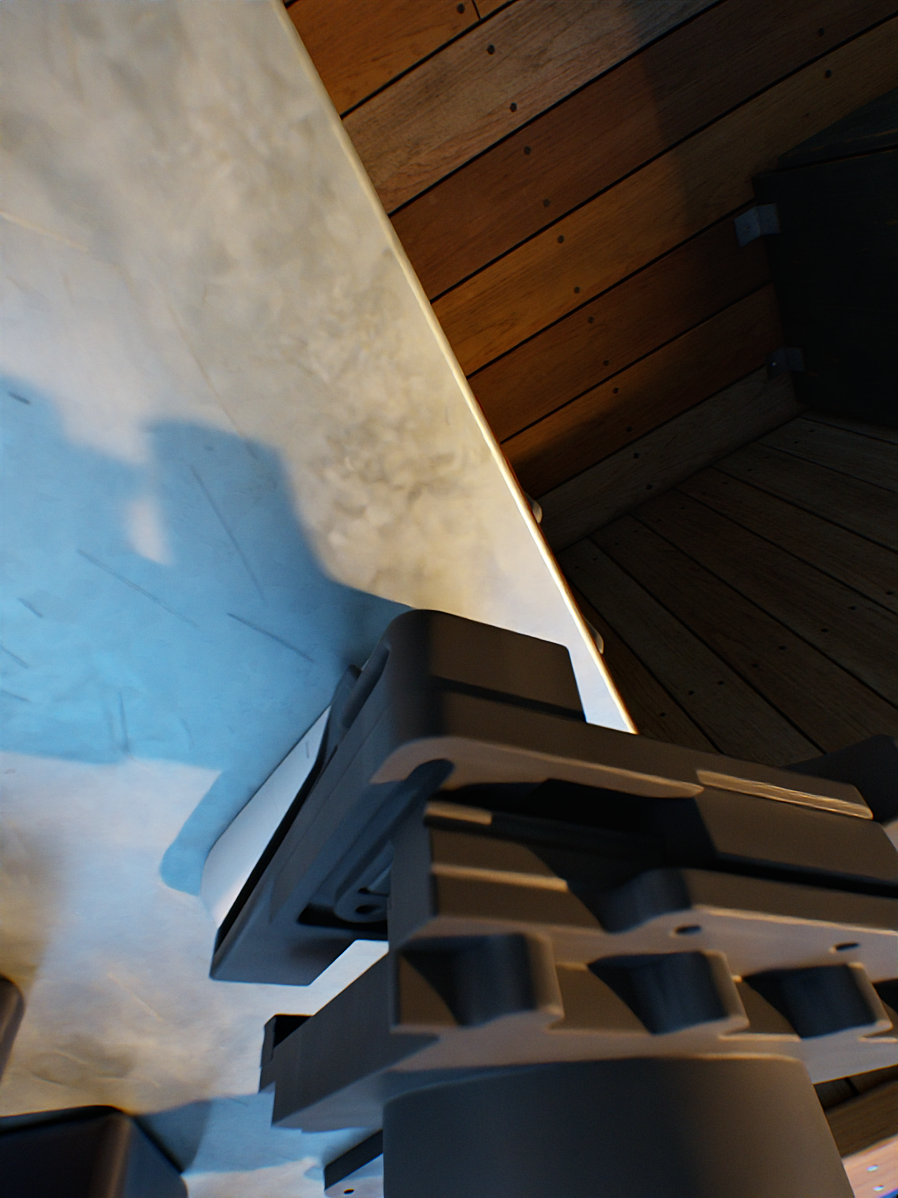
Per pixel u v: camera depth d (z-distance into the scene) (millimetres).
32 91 109
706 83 935
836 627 808
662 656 923
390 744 52
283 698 183
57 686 169
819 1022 61
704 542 1073
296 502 154
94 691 171
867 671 739
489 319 1053
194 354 134
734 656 854
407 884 52
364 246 130
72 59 108
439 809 53
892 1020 68
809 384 1151
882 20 936
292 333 135
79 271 124
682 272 1065
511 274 1024
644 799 63
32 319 126
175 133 116
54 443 139
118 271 125
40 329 128
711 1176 56
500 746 51
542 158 951
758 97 954
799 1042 62
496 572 173
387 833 65
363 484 155
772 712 763
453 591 174
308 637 174
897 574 822
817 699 744
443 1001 50
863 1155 436
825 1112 464
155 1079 271
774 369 1172
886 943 58
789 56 933
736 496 1126
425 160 928
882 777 83
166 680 173
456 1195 61
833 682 750
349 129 895
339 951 108
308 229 127
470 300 1033
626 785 57
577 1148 58
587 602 1113
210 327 132
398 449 152
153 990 240
